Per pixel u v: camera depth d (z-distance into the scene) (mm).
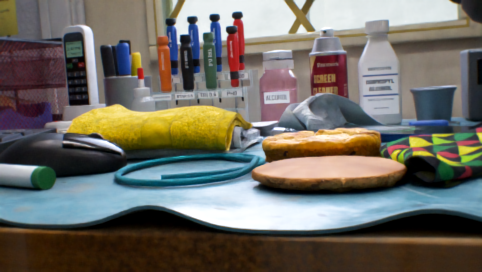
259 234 273
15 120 853
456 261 245
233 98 1119
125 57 835
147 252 291
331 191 348
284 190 360
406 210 262
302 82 1073
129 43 868
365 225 257
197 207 300
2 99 855
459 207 263
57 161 469
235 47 794
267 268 272
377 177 336
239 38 827
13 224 317
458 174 342
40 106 931
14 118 851
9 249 318
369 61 729
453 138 446
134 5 1161
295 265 268
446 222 272
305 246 265
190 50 814
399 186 349
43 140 474
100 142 486
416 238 251
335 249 261
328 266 263
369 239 256
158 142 528
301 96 1077
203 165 488
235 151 537
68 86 905
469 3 596
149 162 497
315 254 264
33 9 1201
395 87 724
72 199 373
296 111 681
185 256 285
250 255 274
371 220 259
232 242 276
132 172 474
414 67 1009
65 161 470
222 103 1127
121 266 297
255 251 273
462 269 245
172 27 855
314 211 300
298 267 267
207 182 395
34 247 313
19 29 1217
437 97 695
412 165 350
